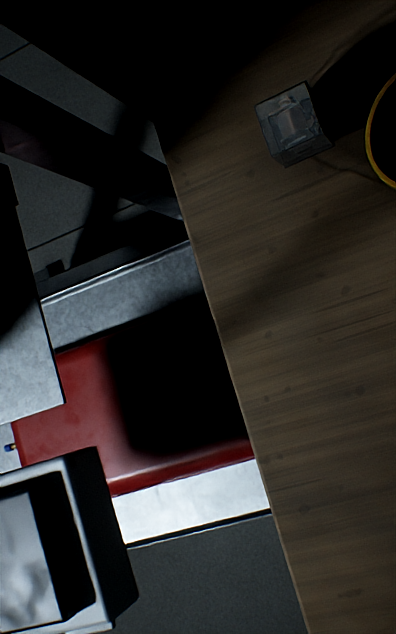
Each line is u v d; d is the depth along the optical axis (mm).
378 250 364
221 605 1307
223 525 983
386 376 360
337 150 375
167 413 969
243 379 389
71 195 1465
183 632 1333
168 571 1349
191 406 956
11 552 551
